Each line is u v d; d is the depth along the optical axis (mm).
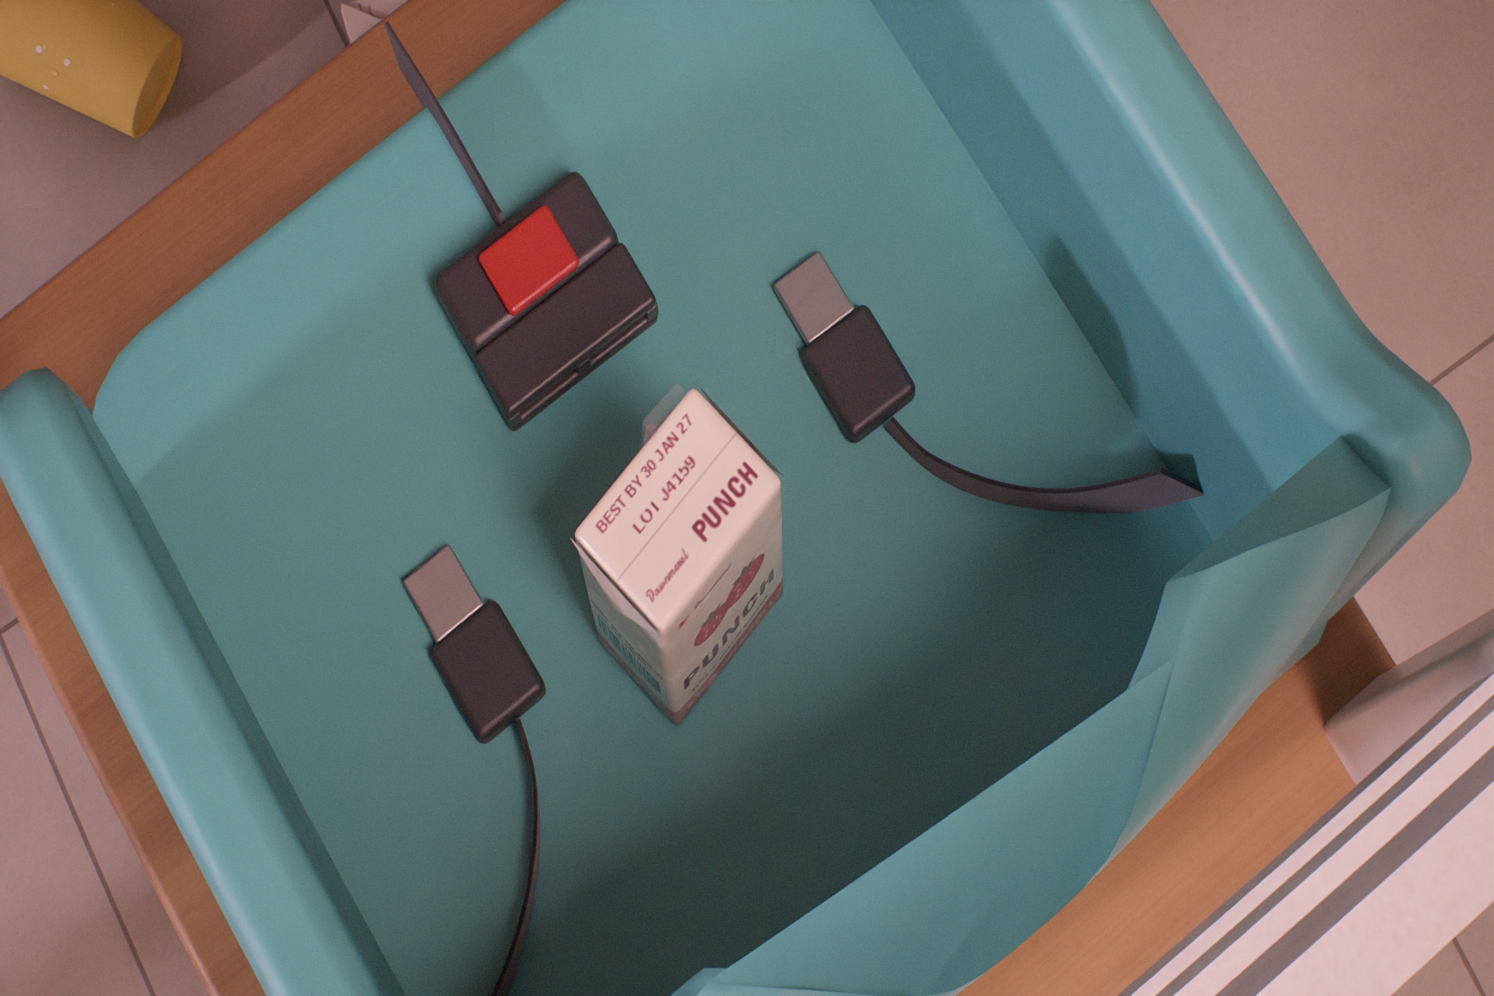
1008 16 857
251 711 910
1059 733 917
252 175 1078
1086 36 815
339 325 956
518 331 935
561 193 946
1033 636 925
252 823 762
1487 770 578
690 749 918
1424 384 768
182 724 769
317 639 929
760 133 969
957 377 947
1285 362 793
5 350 1063
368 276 960
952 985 703
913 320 952
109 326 1064
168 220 1074
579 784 916
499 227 945
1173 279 840
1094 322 932
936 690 921
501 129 972
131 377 953
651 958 902
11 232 1565
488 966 902
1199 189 802
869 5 980
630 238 961
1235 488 883
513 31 1090
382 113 1083
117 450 946
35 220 1566
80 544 782
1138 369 914
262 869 758
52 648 1034
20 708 1498
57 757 1491
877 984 693
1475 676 849
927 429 943
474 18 1092
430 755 919
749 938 903
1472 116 1565
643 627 837
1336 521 734
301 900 757
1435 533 1506
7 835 1481
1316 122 1565
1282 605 725
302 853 765
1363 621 1027
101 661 776
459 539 937
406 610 931
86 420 826
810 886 906
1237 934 703
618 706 922
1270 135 1564
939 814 911
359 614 931
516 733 920
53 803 1485
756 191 964
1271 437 830
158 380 952
